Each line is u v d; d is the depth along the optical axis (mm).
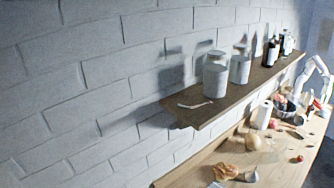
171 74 706
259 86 775
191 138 995
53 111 462
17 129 401
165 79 697
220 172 1013
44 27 359
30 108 411
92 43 463
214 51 655
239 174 1034
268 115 1267
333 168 1791
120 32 507
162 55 640
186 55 719
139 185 880
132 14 501
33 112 423
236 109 1232
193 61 754
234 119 1276
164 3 550
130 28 517
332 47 1753
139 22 526
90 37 452
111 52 516
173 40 640
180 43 667
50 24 366
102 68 515
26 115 411
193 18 658
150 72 637
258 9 925
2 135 374
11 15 298
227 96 712
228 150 1211
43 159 487
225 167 1040
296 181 916
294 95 1600
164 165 939
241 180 995
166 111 772
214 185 981
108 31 478
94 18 439
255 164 1083
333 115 2128
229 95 718
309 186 1661
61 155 529
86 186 650
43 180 508
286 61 1061
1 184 343
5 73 335
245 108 1334
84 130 556
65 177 568
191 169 1099
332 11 1683
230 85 790
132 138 711
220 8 722
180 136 919
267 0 956
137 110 670
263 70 929
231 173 1000
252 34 980
